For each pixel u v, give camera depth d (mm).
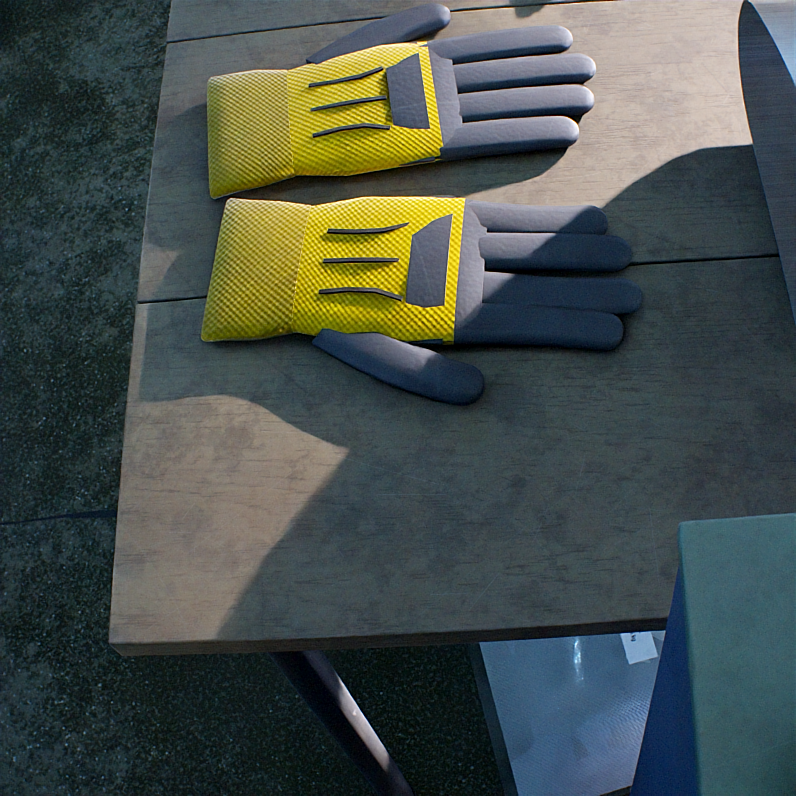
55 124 1932
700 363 720
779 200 757
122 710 1504
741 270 744
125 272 1786
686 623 457
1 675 1542
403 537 698
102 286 1781
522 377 731
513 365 735
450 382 722
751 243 751
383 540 698
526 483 702
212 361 762
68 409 1699
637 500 689
